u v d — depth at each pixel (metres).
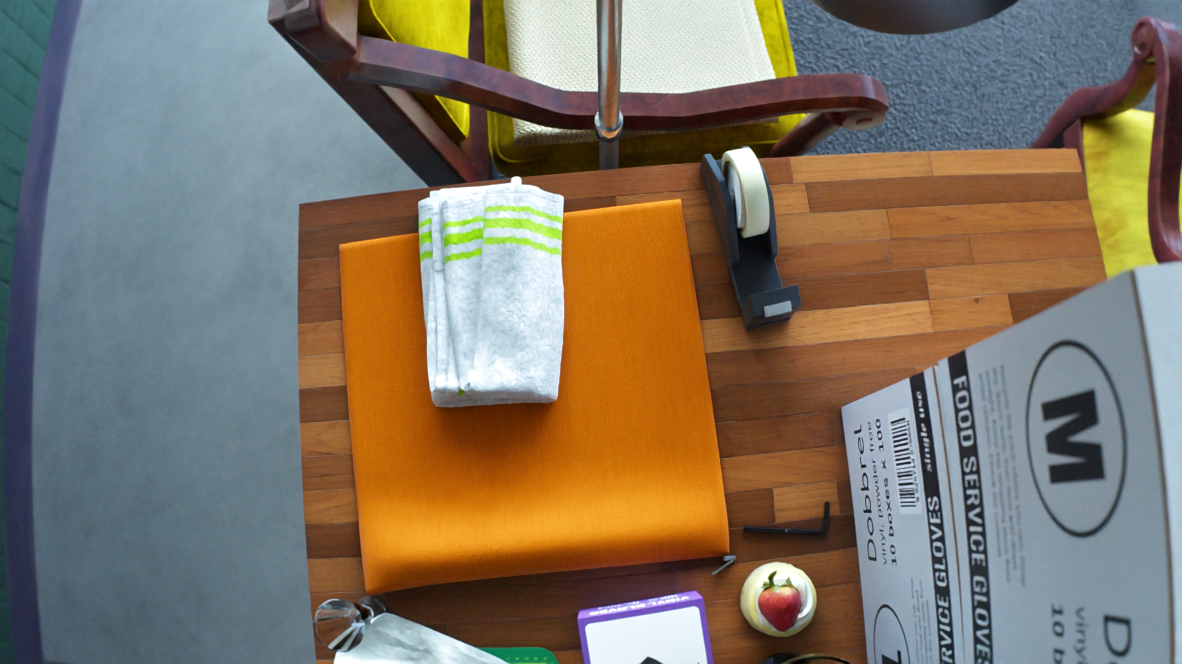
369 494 0.862
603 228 0.918
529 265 0.878
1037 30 1.803
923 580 0.655
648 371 0.886
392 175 1.751
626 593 0.841
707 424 0.872
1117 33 1.806
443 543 0.824
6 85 1.580
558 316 0.884
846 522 0.851
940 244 0.912
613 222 0.919
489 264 0.877
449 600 0.841
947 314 0.895
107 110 1.810
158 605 1.566
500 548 0.817
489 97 0.970
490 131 1.322
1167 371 0.332
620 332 0.895
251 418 1.647
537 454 0.870
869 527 0.801
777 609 0.770
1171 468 0.324
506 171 1.321
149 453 1.634
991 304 0.897
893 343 0.890
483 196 0.904
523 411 0.879
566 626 0.834
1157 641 0.322
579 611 0.825
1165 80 1.079
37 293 1.713
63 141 1.797
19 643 1.468
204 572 1.581
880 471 0.758
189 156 1.774
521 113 1.012
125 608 1.564
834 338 0.892
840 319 0.896
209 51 1.833
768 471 0.864
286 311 1.693
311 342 0.900
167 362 1.675
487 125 1.402
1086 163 1.379
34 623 1.540
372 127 1.007
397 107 0.967
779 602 0.771
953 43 1.793
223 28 1.846
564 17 1.313
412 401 0.883
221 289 1.706
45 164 1.763
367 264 0.914
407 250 0.916
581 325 0.897
